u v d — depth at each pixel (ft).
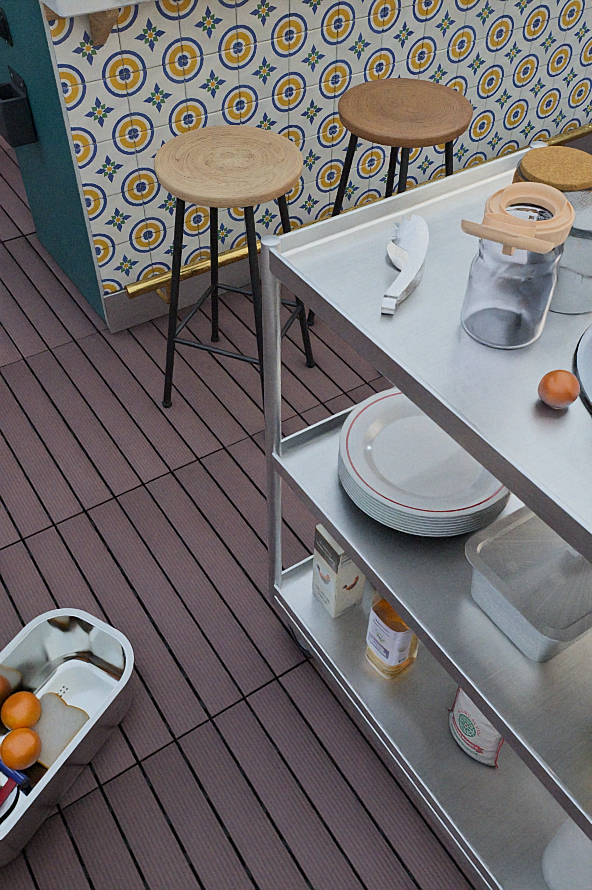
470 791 4.166
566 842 3.574
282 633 5.396
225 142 5.724
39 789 4.192
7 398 6.954
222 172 5.426
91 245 6.988
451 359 2.843
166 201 7.036
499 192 2.666
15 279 8.165
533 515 3.486
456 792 4.162
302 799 4.656
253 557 5.823
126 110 6.321
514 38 8.175
